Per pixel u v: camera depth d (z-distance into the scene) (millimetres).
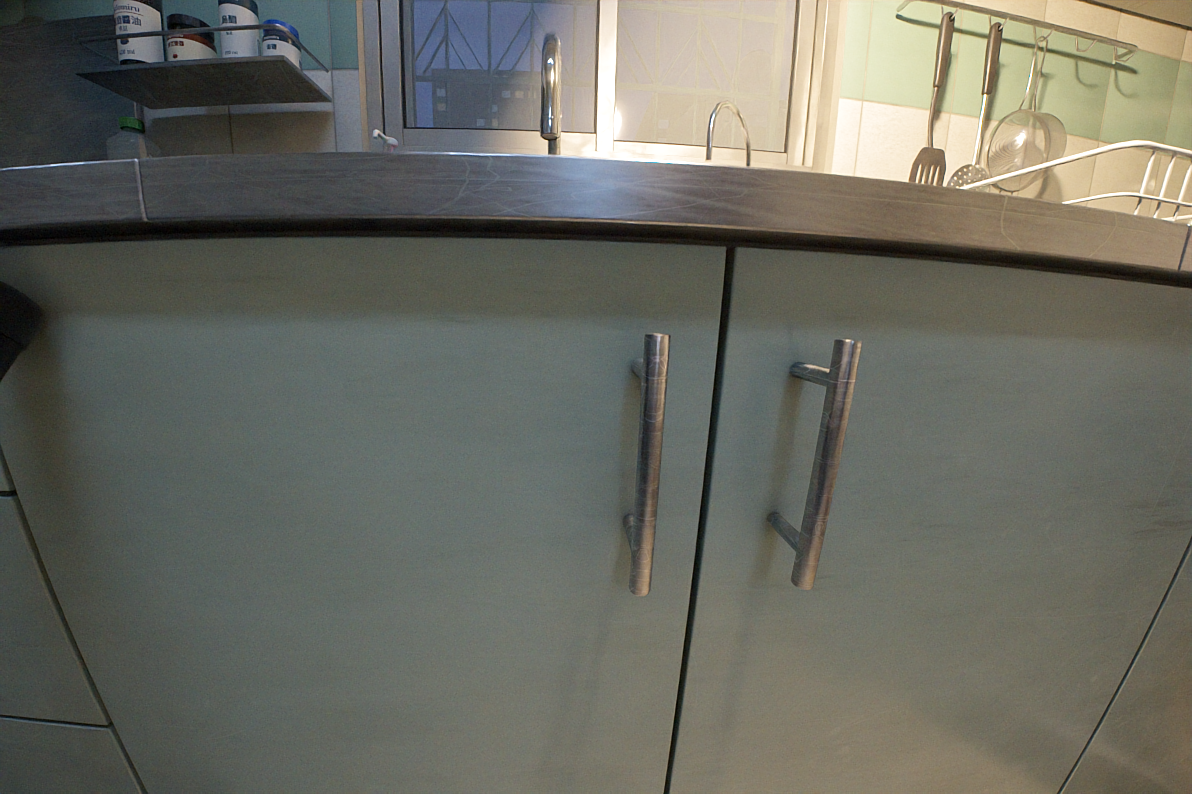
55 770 275
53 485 216
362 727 272
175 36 525
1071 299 219
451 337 207
